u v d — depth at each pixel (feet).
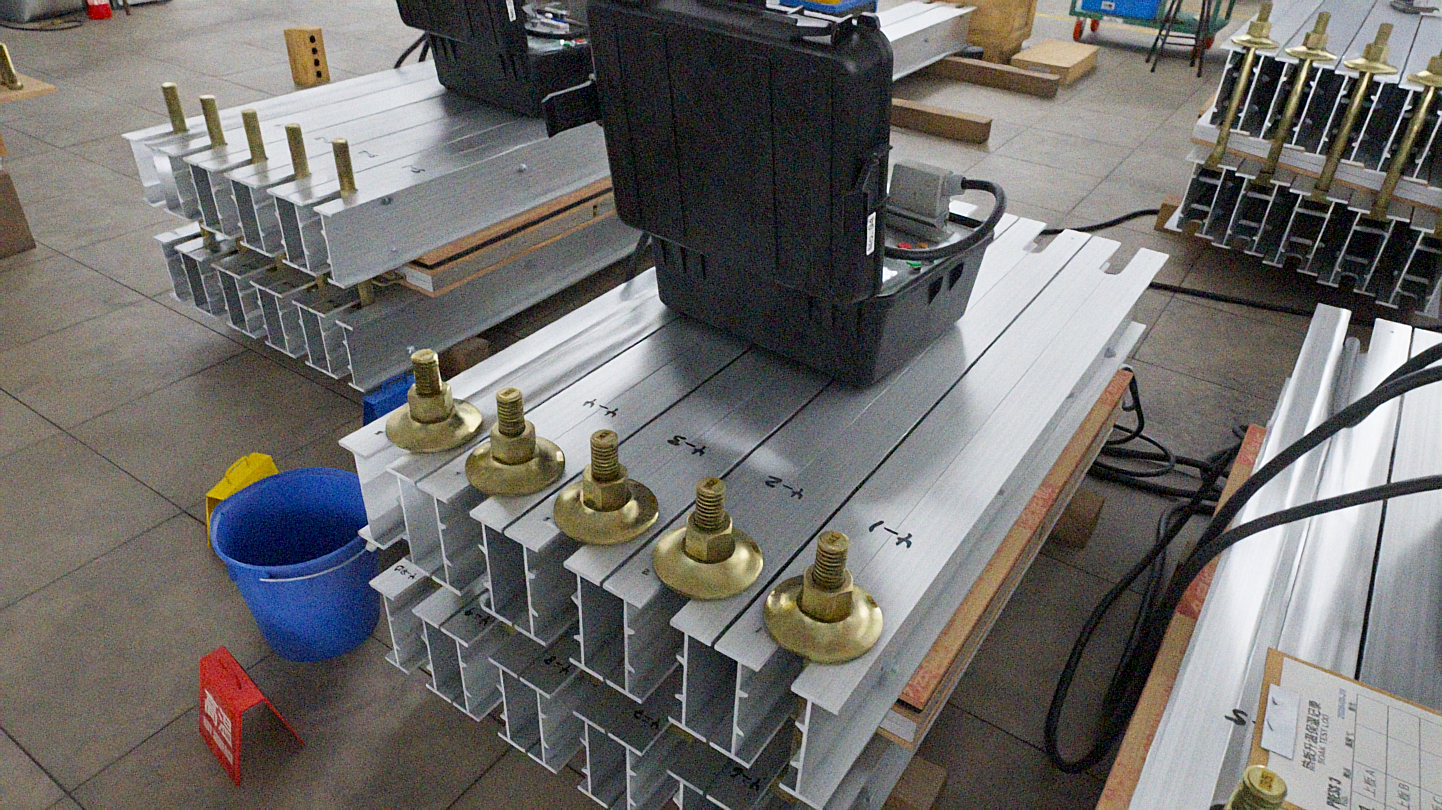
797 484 4.499
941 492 4.489
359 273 7.409
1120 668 5.931
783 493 4.439
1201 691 3.557
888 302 4.798
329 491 6.054
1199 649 3.730
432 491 4.358
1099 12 20.163
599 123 5.050
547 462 4.492
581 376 5.220
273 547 6.053
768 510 4.333
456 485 4.400
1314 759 3.308
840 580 3.628
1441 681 3.640
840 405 5.074
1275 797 2.747
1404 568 4.166
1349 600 3.987
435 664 5.187
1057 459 5.748
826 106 4.007
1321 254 10.562
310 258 7.383
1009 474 4.625
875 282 4.601
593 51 4.739
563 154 8.901
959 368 5.436
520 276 8.980
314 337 7.961
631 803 4.586
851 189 3.921
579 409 4.952
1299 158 10.320
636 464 4.581
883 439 4.829
